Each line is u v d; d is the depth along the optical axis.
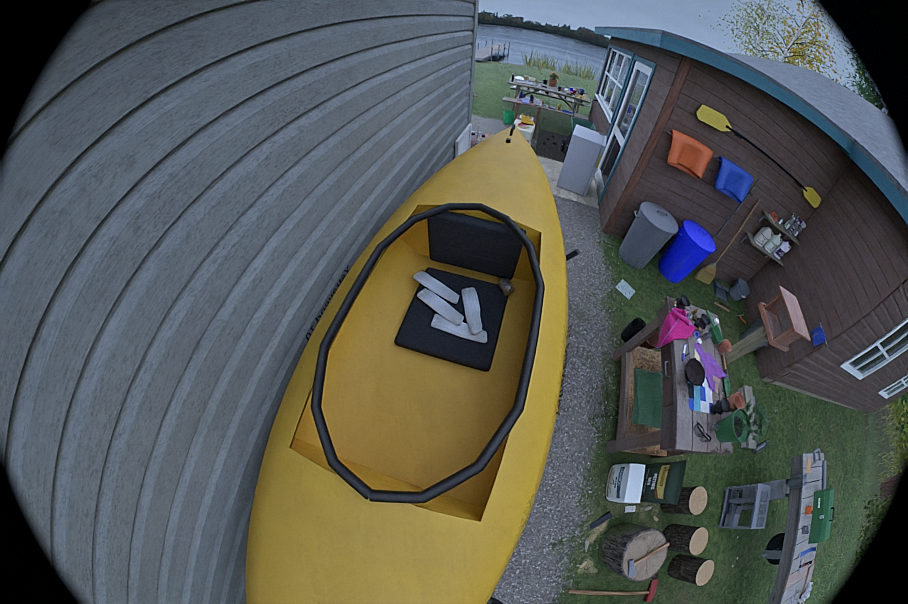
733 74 0.901
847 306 0.858
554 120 5.113
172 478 0.316
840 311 0.955
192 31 0.148
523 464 0.534
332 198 0.734
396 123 0.925
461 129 1.793
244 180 0.417
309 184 0.616
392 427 0.810
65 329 0.121
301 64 0.401
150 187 0.230
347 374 0.860
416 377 0.899
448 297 0.982
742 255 2.374
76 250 0.128
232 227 0.438
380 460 0.754
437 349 0.908
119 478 0.186
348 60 0.533
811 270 1.412
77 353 0.142
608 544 1.337
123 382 0.230
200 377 0.414
